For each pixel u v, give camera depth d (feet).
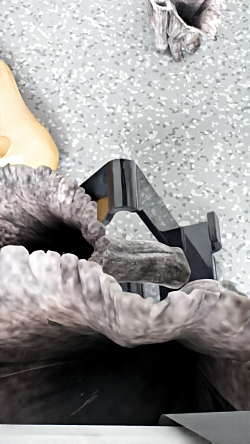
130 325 0.381
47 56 1.709
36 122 1.494
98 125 1.637
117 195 1.208
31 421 0.492
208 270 1.381
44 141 1.466
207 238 1.409
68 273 0.414
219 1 1.572
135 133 1.637
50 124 1.627
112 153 1.608
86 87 1.680
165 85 1.703
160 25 1.677
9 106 1.506
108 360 0.531
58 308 0.425
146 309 0.374
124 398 0.540
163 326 0.383
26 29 1.738
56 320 0.435
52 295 0.419
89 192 1.266
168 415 0.284
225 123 1.671
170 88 1.700
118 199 1.204
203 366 0.473
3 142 1.484
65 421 0.507
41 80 1.677
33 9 1.767
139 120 1.653
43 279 0.419
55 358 0.491
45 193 0.538
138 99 1.678
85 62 1.711
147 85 1.698
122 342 0.407
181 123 1.660
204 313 0.388
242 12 1.824
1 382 0.472
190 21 1.639
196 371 0.531
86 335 0.473
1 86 1.539
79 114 1.646
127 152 1.613
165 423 0.296
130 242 0.612
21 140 1.448
